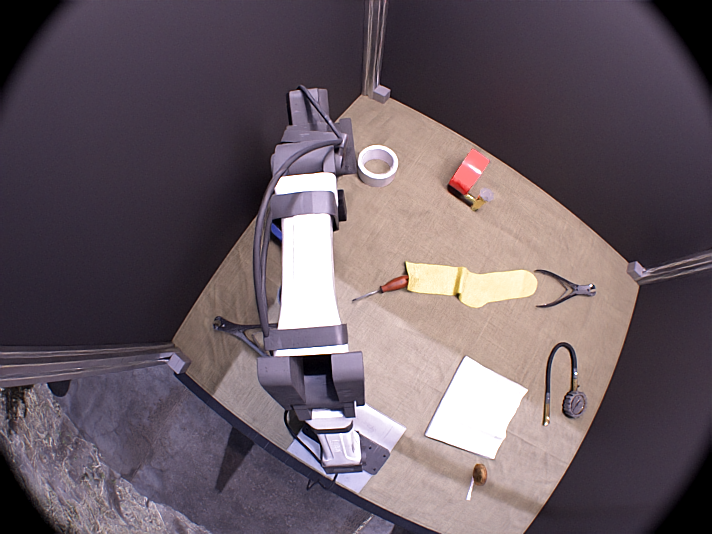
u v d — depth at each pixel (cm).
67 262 25.8
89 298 31.7
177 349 58.5
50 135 16.8
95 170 24.1
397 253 65.1
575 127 46.9
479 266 64.7
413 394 58.6
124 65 19.8
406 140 71.8
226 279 63.4
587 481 45.1
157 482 117.2
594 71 34.2
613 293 63.6
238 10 26.7
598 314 62.3
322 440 33.4
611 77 32.7
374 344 60.9
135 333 45.8
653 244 53.2
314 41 43.5
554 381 58.8
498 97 53.9
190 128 33.9
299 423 57.0
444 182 69.2
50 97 14.8
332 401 26.6
